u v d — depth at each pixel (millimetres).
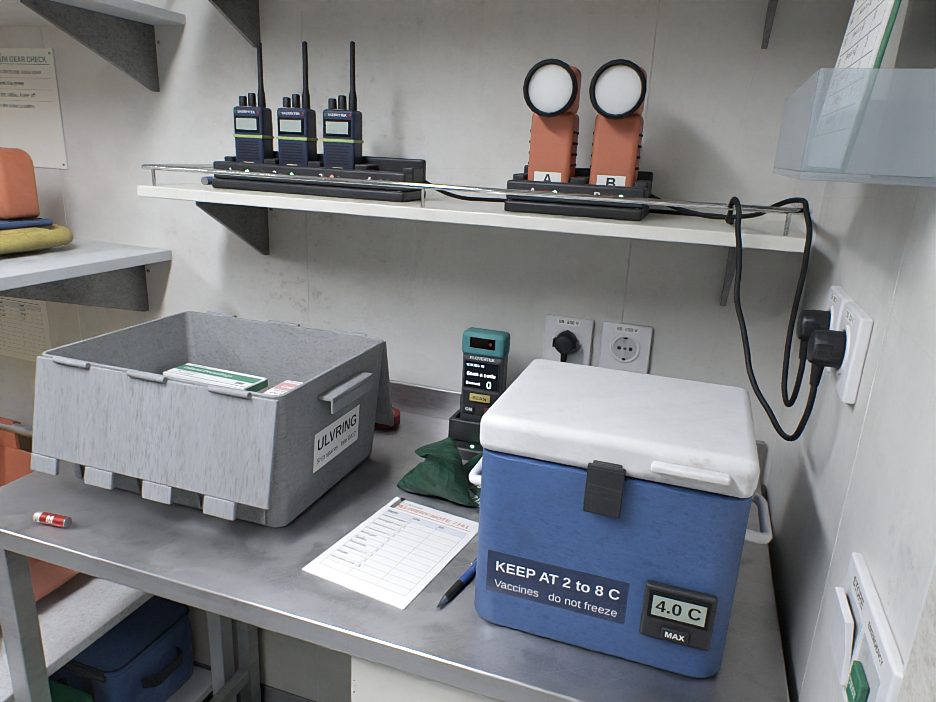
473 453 1131
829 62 961
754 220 1024
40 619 1273
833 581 630
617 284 1142
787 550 878
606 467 642
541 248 1169
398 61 1165
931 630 367
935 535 411
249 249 1368
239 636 1590
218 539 885
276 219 1328
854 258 739
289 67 1235
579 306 1173
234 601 774
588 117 1087
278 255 1349
